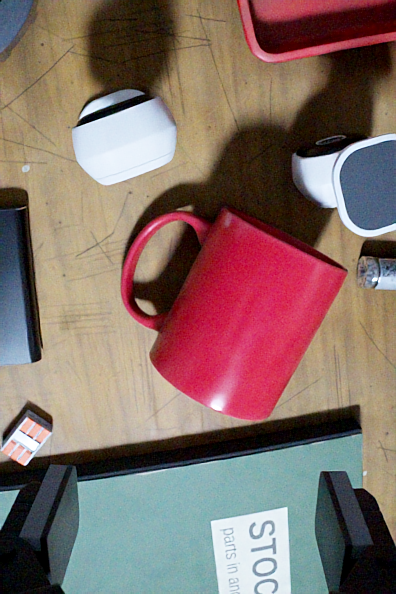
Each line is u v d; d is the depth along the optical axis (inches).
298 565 18.28
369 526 6.02
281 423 17.62
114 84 14.58
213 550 17.70
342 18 14.62
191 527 17.37
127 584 17.70
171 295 16.18
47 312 15.89
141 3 14.13
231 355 13.40
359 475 17.61
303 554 18.18
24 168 14.85
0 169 14.78
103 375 16.55
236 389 13.58
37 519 5.84
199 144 15.22
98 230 15.49
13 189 14.95
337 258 16.47
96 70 14.44
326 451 17.23
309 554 18.21
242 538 17.69
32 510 5.98
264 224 15.84
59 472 6.69
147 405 16.94
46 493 6.29
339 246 16.39
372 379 17.61
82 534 17.01
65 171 15.00
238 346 13.36
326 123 15.45
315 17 14.54
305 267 13.02
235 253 13.31
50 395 16.52
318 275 13.17
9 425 16.61
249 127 15.25
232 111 15.10
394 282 16.01
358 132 15.61
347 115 15.46
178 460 16.79
